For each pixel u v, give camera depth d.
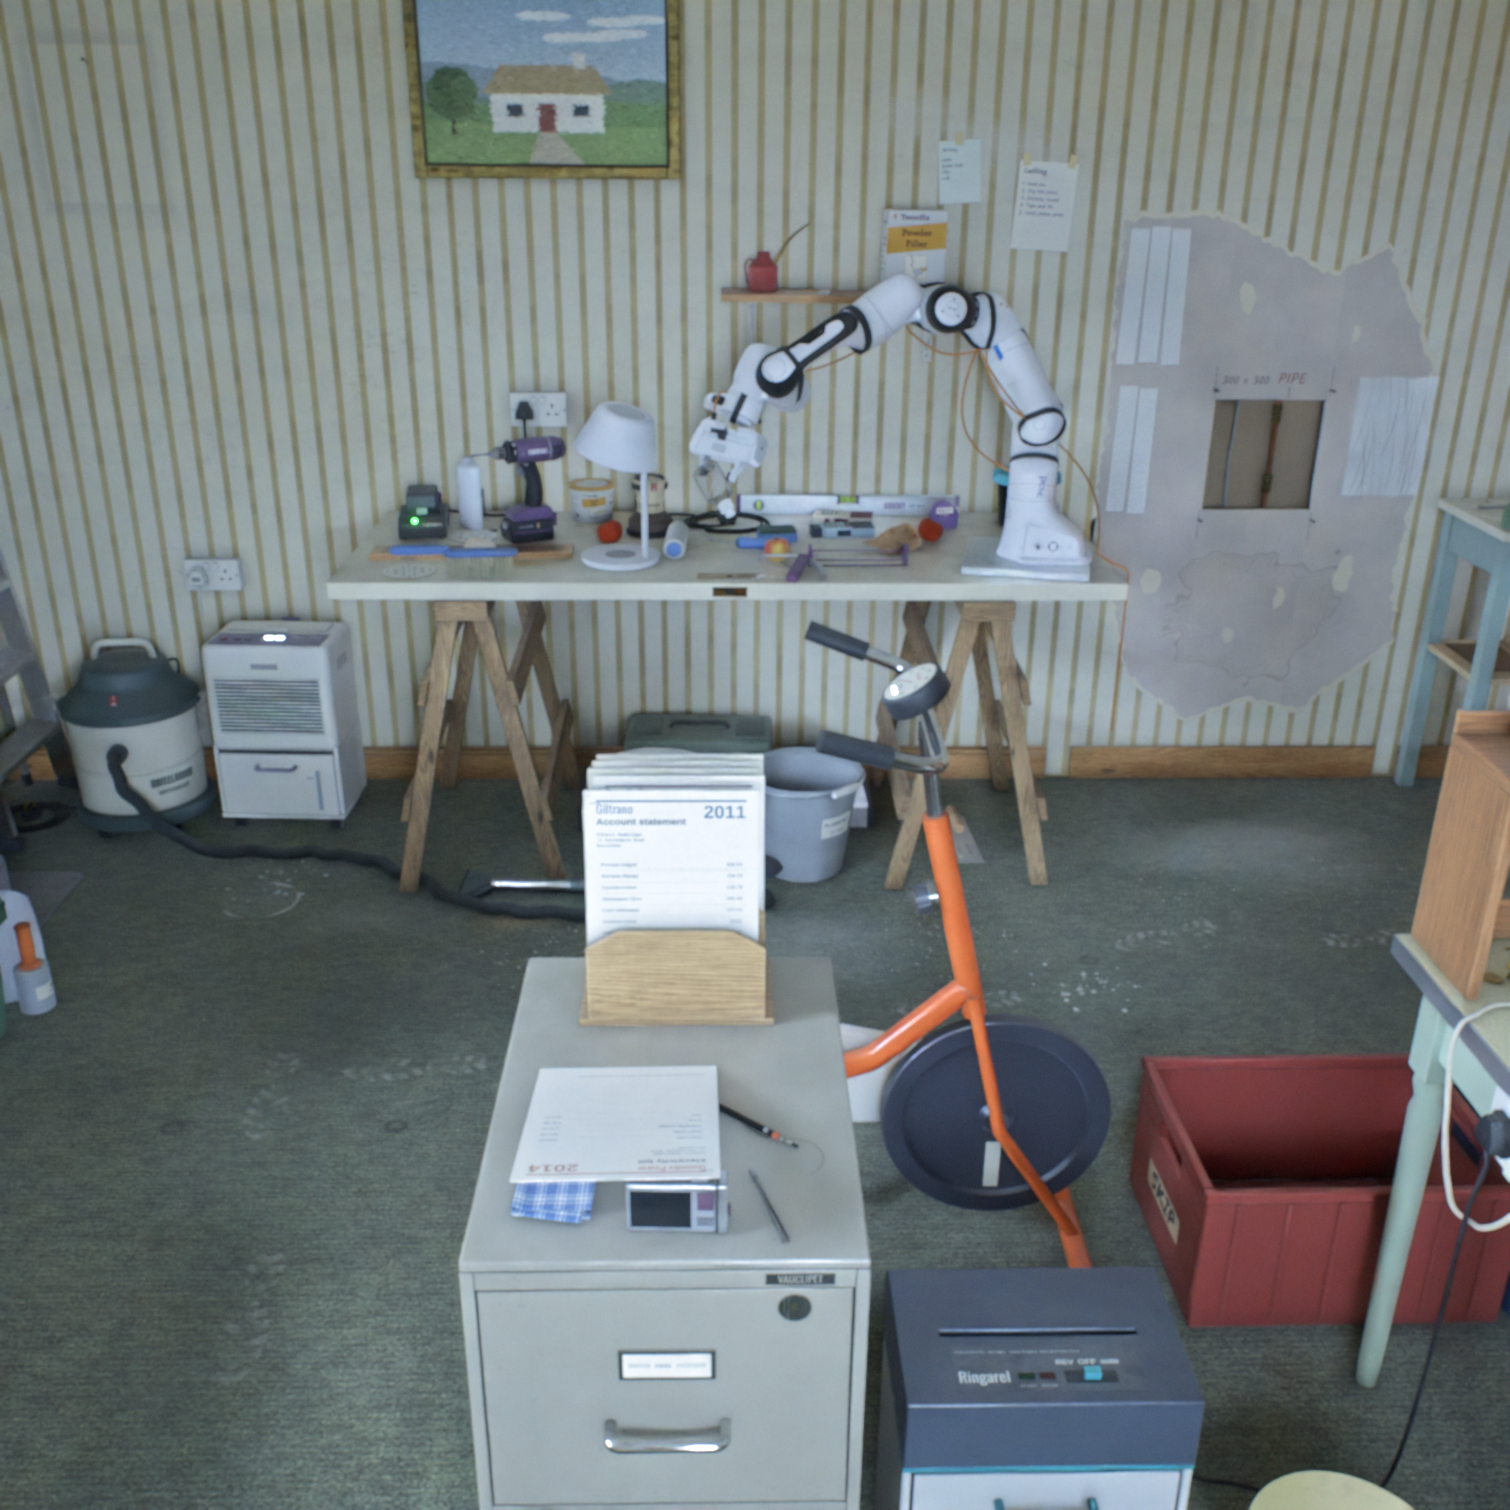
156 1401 2.215
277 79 3.614
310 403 3.916
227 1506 2.047
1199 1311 2.351
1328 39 3.631
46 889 3.678
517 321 3.847
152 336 3.841
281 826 4.029
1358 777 4.392
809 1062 1.790
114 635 4.152
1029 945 3.474
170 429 3.934
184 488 3.996
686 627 4.180
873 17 3.590
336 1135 2.800
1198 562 4.139
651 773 1.839
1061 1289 1.846
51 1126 2.818
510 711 3.542
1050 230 3.788
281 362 3.874
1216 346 3.911
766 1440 1.570
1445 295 3.873
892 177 3.731
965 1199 2.518
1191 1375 1.720
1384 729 4.349
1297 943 3.493
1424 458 4.039
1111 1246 2.539
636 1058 1.795
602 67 3.610
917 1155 2.493
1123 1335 1.777
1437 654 4.111
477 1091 2.931
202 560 4.038
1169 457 4.023
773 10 3.579
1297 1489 1.805
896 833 4.020
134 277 3.784
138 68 3.597
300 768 3.912
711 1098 1.682
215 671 3.812
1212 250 3.817
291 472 3.986
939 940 3.492
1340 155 3.735
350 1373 2.267
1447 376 3.955
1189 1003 3.249
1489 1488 2.092
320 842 3.941
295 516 4.032
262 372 3.883
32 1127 2.815
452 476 4.000
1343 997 3.276
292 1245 2.525
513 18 3.564
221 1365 2.280
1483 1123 1.776
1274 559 4.141
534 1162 1.520
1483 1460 2.136
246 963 3.371
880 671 4.244
